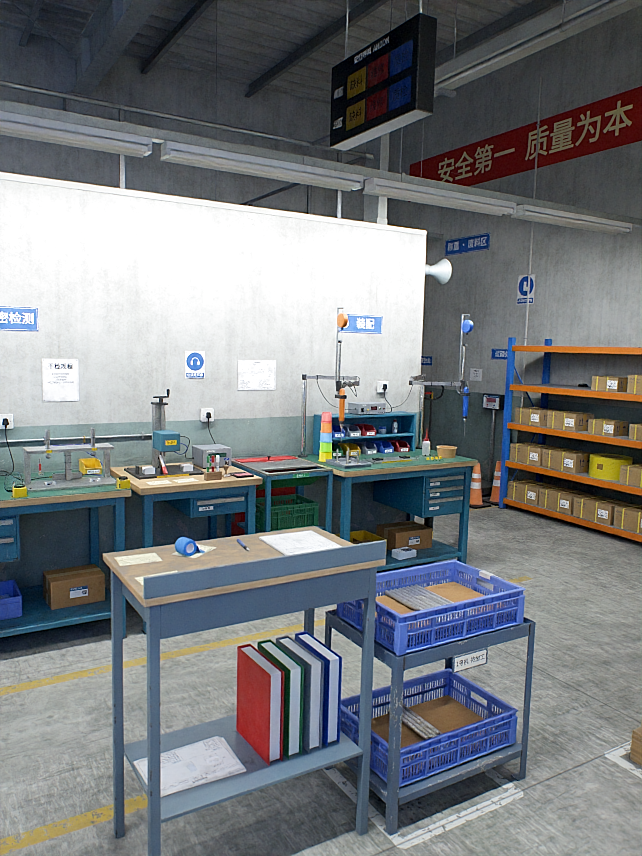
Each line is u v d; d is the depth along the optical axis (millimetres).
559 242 7294
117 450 4413
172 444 4154
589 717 3160
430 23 2983
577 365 7161
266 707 2221
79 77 7729
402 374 5518
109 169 8140
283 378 4970
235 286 4698
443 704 2918
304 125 9371
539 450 6878
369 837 2352
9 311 3993
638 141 6471
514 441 7950
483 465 8397
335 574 2177
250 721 2327
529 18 6606
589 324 7015
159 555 2225
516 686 3435
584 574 5191
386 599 2708
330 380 5176
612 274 6765
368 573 2244
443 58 7612
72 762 2728
